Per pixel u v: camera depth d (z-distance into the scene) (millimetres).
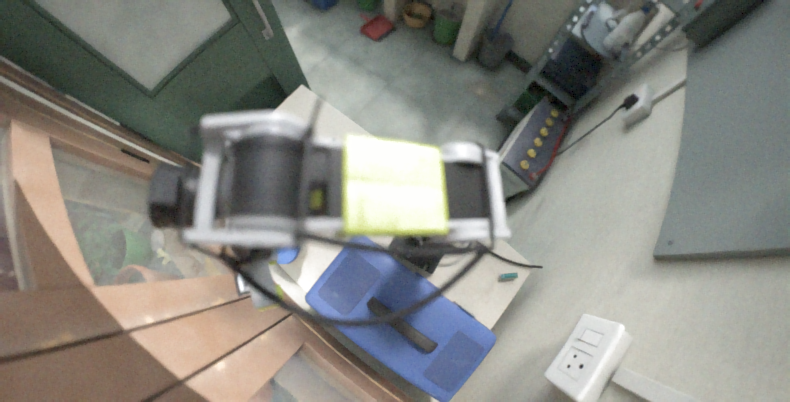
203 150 657
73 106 265
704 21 295
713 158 240
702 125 286
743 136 190
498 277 566
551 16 1169
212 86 535
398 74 1668
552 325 427
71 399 67
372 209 153
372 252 138
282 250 128
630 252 354
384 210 156
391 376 469
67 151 215
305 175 134
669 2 433
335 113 674
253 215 121
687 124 329
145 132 459
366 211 151
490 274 568
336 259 442
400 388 441
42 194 136
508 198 1403
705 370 129
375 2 1869
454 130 1559
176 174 150
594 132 817
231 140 154
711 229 202
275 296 164
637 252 337
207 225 136
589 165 716
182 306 217
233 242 118
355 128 662
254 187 123
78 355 90
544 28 1268
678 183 300
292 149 137
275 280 497
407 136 1553
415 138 1549
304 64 1713
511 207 1244
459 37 1511
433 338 404
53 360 73
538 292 555
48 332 80
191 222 167
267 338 293
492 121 1572
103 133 311
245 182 123
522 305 578
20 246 97
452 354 394
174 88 452
